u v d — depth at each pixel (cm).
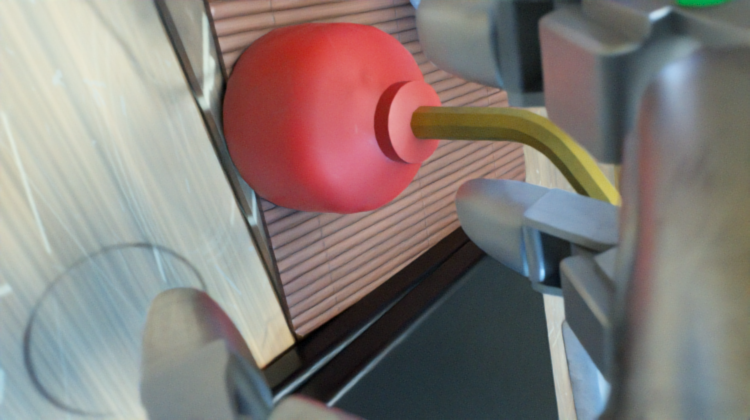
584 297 11.2
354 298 30.1
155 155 21.7
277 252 26.0
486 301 32.5
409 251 32.9
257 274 25.9
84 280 20.5
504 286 33.8
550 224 12.8
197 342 8.7
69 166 19.6
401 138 19.8
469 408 33.1
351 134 19.9
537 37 10.9
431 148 21.1
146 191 21.6
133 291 21.9
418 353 28.5
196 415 7.2
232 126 22.2
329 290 28.7
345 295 29.6
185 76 22.6
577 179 15.7
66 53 19.0
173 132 22.1
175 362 8.1
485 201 14.8
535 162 43.0
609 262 11.3
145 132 21.3
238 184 24.6
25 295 19.2
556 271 14.5
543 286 14.4
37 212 19.1
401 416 28.3
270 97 20.4
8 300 18.8
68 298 20.2
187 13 21.8
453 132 18.6
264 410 9.0
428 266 32.2
